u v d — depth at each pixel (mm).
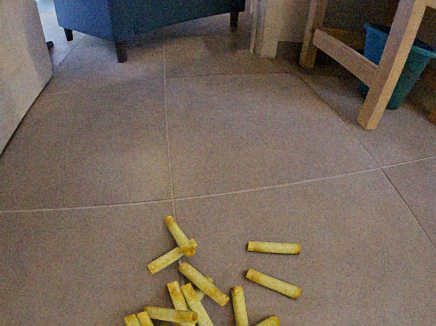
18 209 364
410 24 375
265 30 812
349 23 833
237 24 1276
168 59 845
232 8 1095
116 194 409
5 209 360
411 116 660
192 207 398
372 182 445
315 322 262
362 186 438
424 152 526
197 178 444
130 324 233
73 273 297
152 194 414
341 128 577
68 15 883
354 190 430
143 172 449
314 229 370
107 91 672
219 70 781
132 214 382
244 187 433
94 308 265
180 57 860
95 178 432
